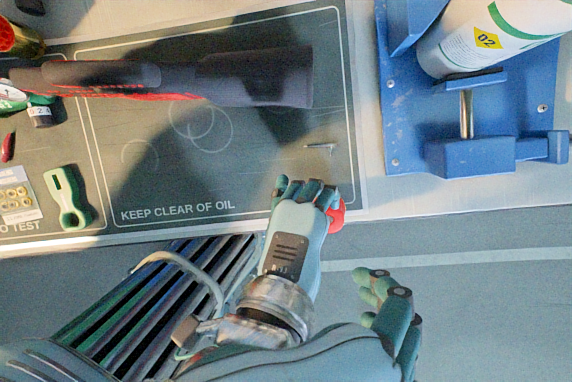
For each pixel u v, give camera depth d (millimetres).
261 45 445
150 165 494
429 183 451
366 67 434
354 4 423
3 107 481
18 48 448
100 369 488
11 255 552
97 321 594
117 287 707
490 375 1433
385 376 126
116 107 485
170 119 478
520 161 425
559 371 1395
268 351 123
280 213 291
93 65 324
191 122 475
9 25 436
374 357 126
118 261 1554
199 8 447
